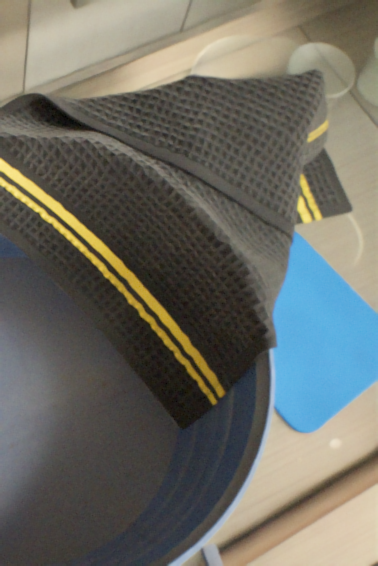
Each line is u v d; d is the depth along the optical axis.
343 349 0.785
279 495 0.734
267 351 0.614
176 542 0.571
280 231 0.718
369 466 0.726
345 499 0.715
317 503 0.711
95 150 0.666
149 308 0.705
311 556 0.714
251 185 0.710
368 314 0.800
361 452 0.751
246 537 0.703
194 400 0.681
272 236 0.714
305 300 0.804
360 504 0.733
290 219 0.721
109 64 0.842
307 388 0.769
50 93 0.830
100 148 0.667
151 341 0.703
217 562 0.552
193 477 0.659
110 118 0.725
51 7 0.824
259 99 0.713
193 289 0.670
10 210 0.713
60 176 0.685
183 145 0.705
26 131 0.707
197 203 0.651
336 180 0.860
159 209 0.667
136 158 0.666
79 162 0.672
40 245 0.729
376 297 0.812
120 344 0.706
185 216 0.652
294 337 0.789
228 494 0.576
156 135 0.715
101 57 0.945
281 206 0.716
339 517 0.728
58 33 0.867
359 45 0.936
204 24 0.866
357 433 0.758
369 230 0.842
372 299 0.811
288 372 0.775
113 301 0.719
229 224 0.700
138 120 0.724
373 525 0.726
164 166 0.705
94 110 0.727
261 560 0.712
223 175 0.706
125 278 0.713
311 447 0.752
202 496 0.613
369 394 0.773
